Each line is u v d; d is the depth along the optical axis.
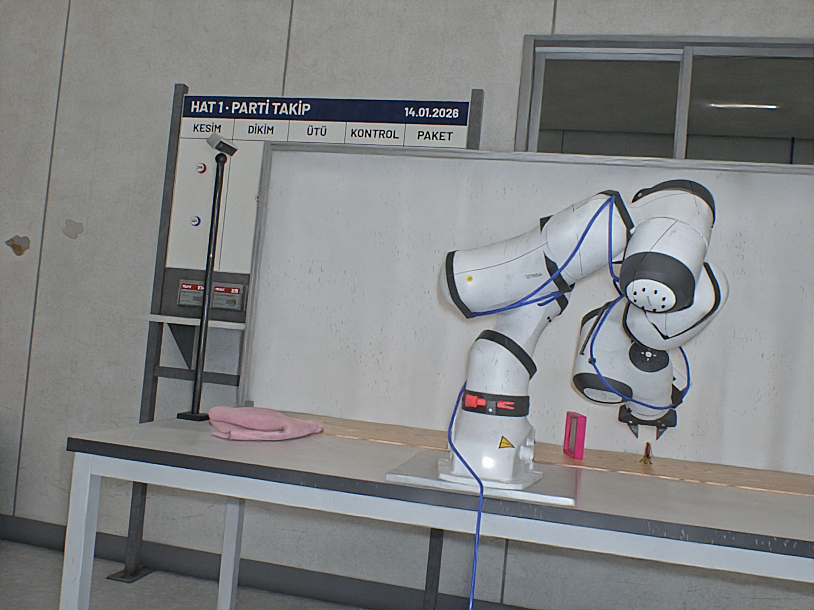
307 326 2.098
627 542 1.182
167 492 3.003
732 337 1.859
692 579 2.551
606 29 2.707
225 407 1.733
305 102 2.824
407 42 2.872
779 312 1.829
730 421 1.853
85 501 1.389
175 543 2.984
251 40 3.019
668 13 2.661
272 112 2.852
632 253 1.110
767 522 1.221
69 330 3.140
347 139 2.779
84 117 3.175
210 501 2.959
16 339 3.196
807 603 2.467
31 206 3.212
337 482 1.278
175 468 1.354
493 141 2.779
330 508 1.288
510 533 1.222
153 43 3.119
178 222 2.917
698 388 1.859
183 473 1.350
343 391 2.059
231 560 2.038
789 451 1.821
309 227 2.101
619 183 1.923
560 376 1.937
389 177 2.058
